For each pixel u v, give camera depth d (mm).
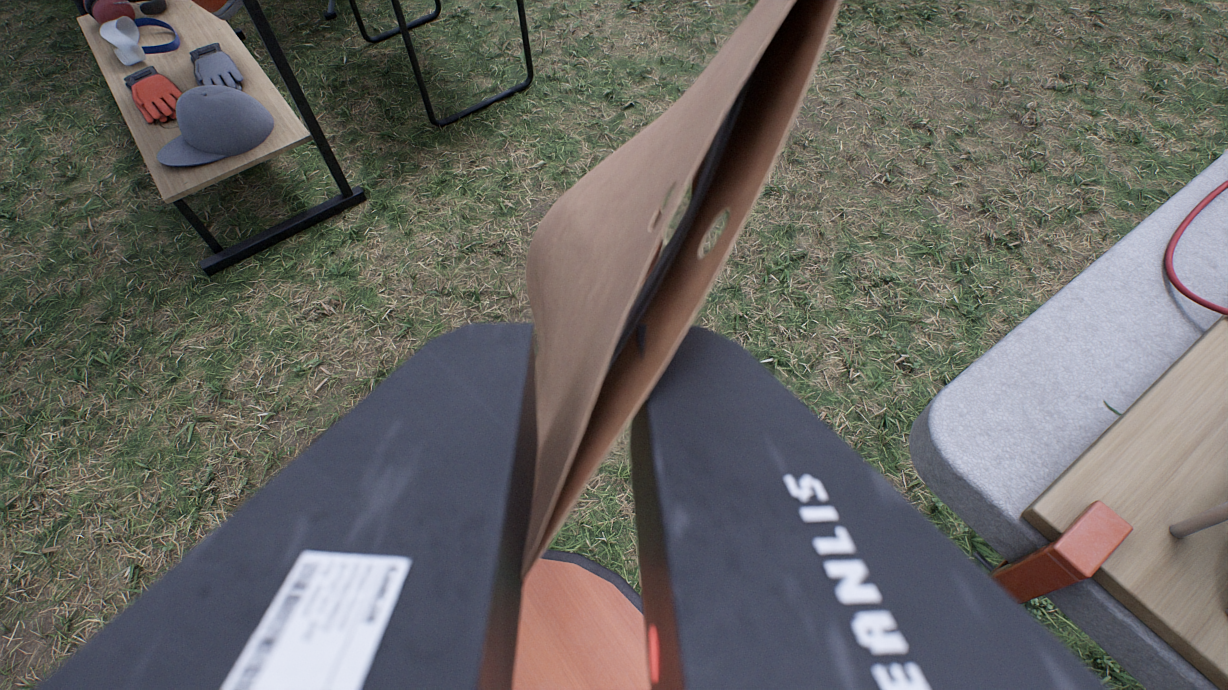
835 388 1270
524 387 83
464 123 1793
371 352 1369
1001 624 54
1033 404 429
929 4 2024
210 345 1399
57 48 2109
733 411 79
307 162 1729
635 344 98
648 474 78
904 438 1204
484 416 77
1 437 1293
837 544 61
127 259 1537
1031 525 385
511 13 2105
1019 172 1582
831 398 1258
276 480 67
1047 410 427
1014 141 1637
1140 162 1587
